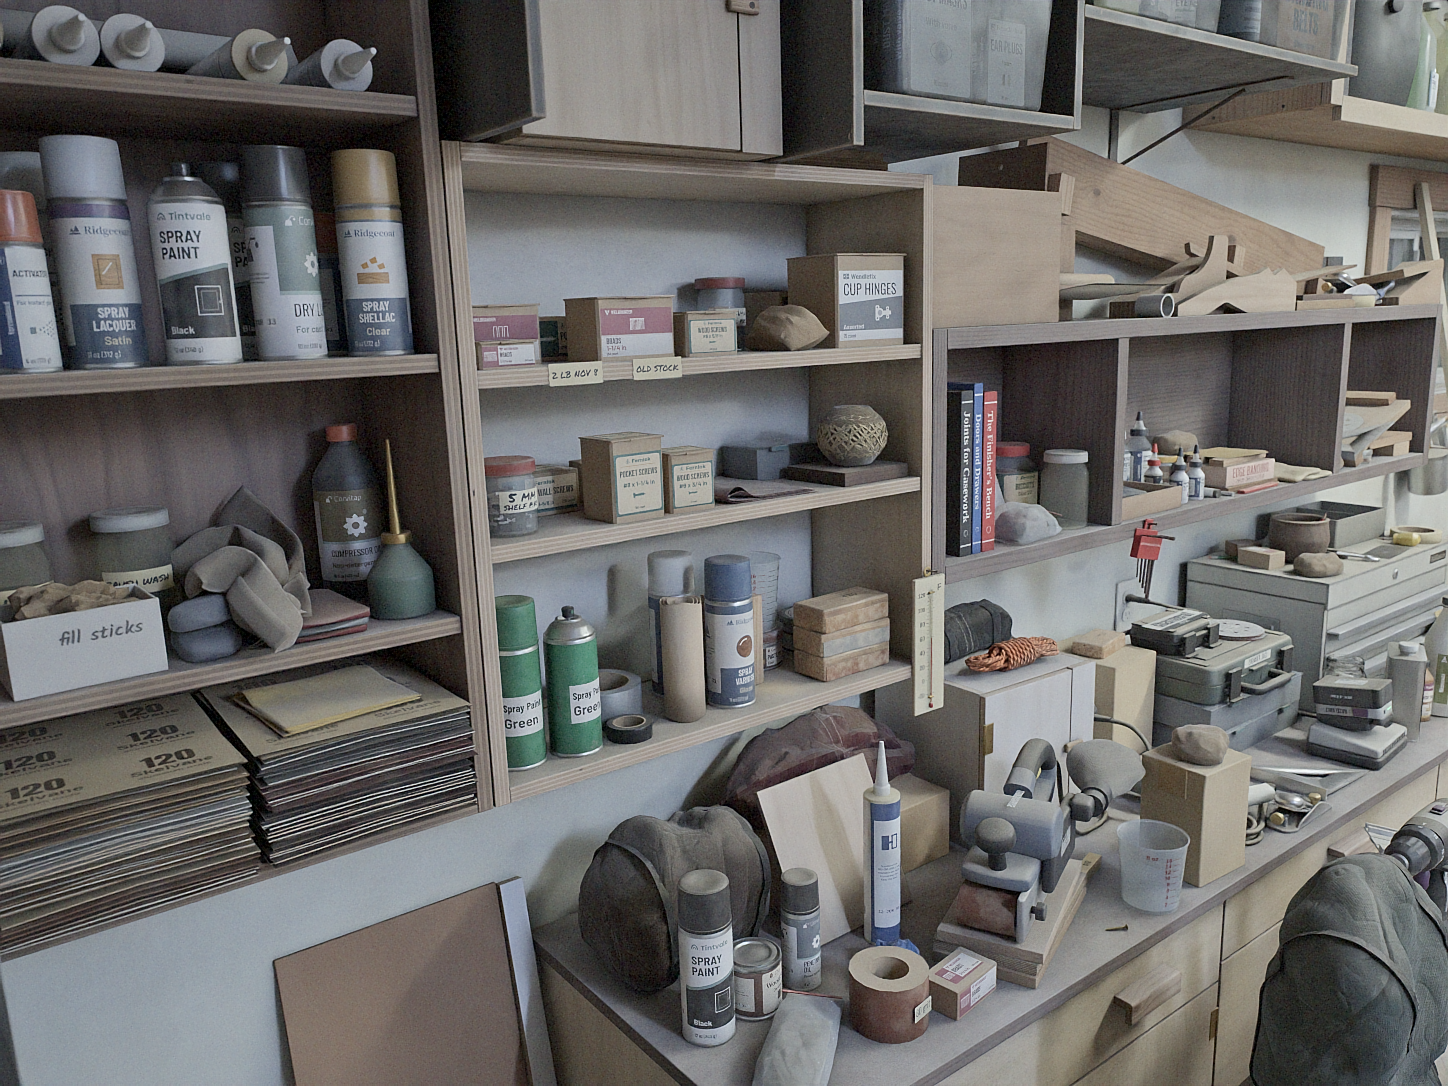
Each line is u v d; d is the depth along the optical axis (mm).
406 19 1078
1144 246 2122
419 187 1113
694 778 1748
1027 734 1780
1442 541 2602
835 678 1591
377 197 1093
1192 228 2210
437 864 1496
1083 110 2087
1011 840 1415
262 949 1368
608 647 1606
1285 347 2424
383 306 1112
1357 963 1132
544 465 1443
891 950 1391
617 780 1658
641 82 1168
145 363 1022
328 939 1418
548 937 1575
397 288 1120
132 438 1194
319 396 1307
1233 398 2535
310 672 1314
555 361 1369
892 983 1323
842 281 1488
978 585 2103
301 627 1077
